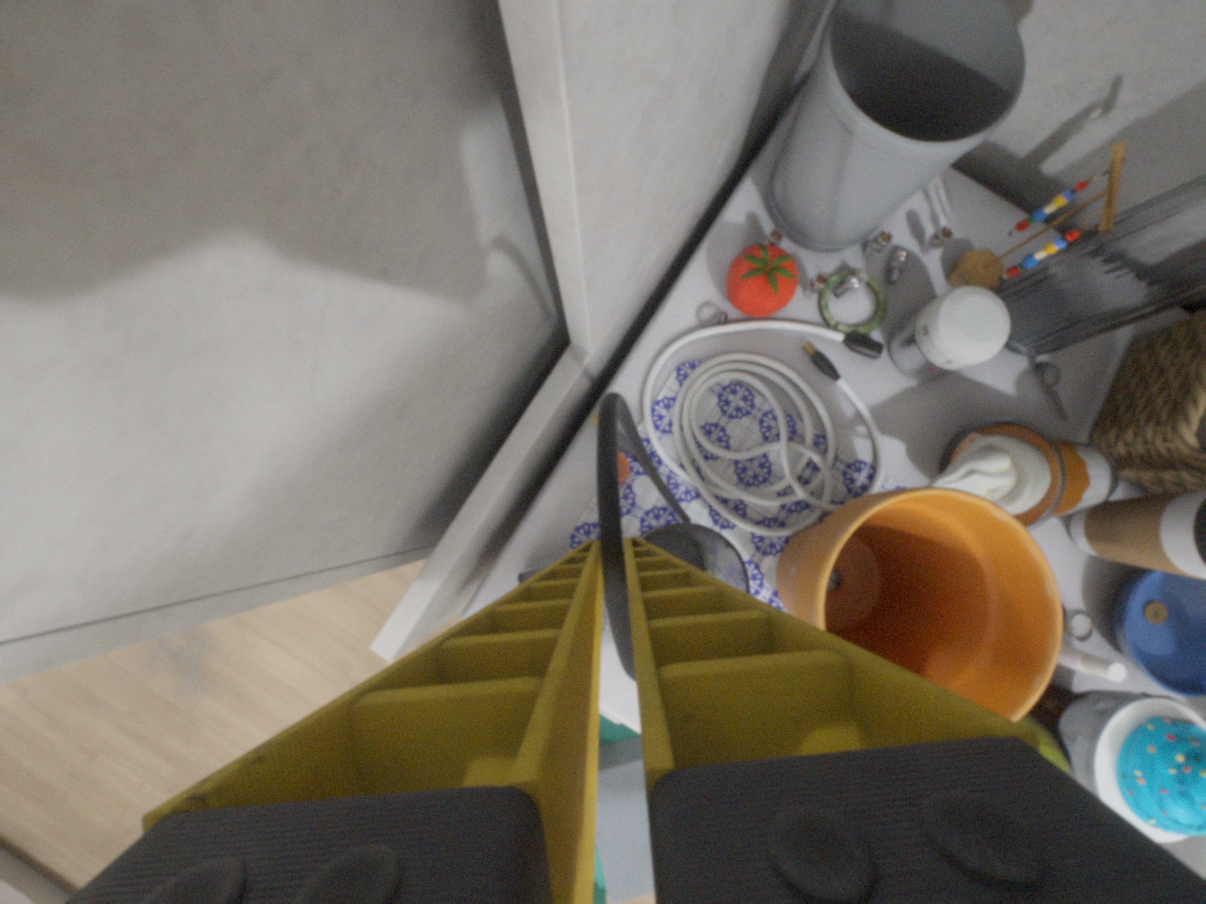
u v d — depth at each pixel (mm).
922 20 302
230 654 1157
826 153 303
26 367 85
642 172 209
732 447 382
